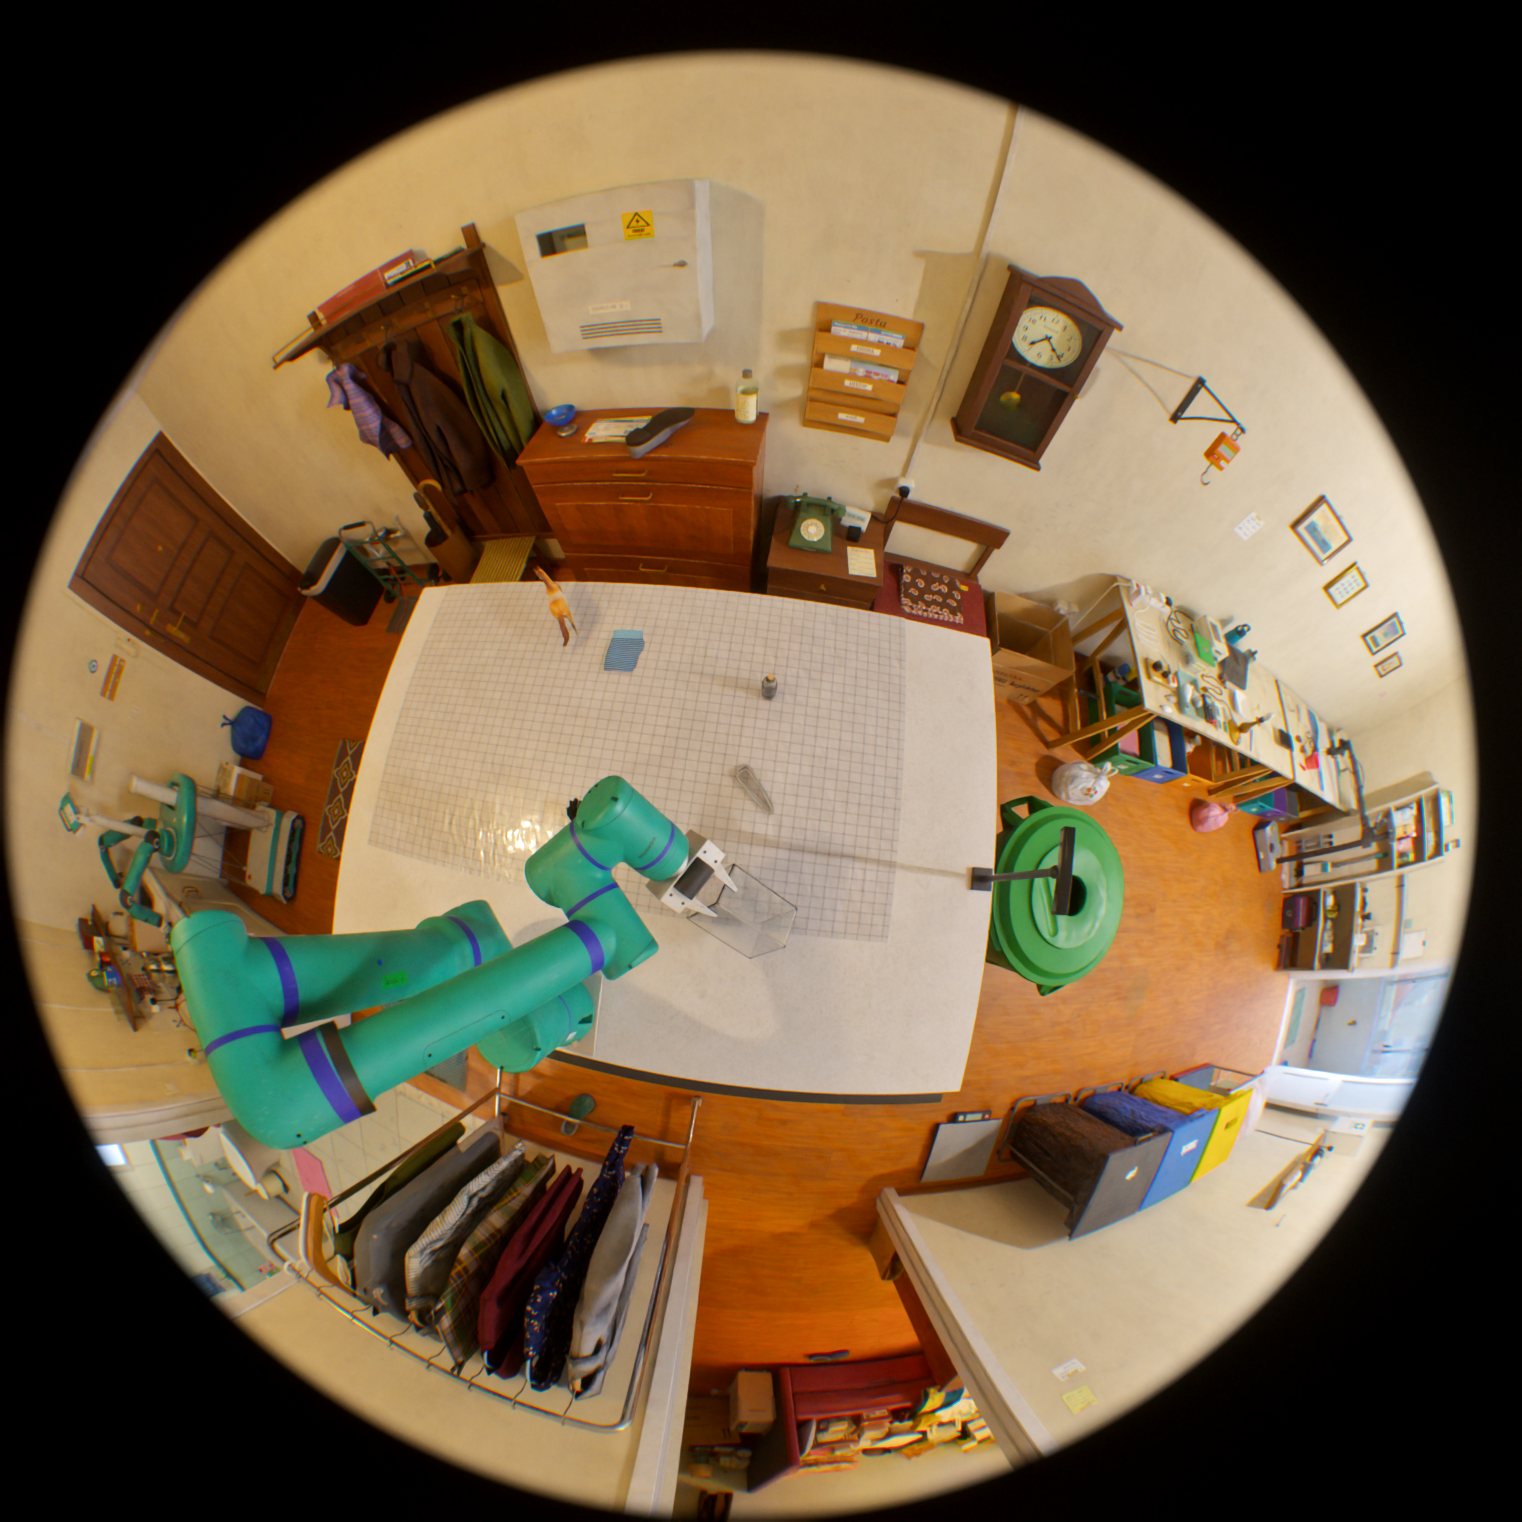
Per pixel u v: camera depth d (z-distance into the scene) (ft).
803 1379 3.320
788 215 1.632
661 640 4.016
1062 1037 5.693
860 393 3.469
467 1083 5.547
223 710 5.752
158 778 3.915
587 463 4.072
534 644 4.024
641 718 3.849
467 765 3.760
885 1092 3.152
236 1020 0.707
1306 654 3.571
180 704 4.371
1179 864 6.293
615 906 2.194
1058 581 5.496
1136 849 6.381
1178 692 4.340
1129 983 5.835
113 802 2.525
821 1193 5.209
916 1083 3.163
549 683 3.929
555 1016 2.716
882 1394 2.531
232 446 2.725
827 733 3.821
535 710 3.872
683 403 4.076
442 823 3.641
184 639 4.096
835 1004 3.337
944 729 3.839
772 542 5.181
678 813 3.671
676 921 3.486
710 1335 4.240
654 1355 1.711
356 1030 1.098
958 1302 2.319
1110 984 5.856
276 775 6.678
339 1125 0.852
